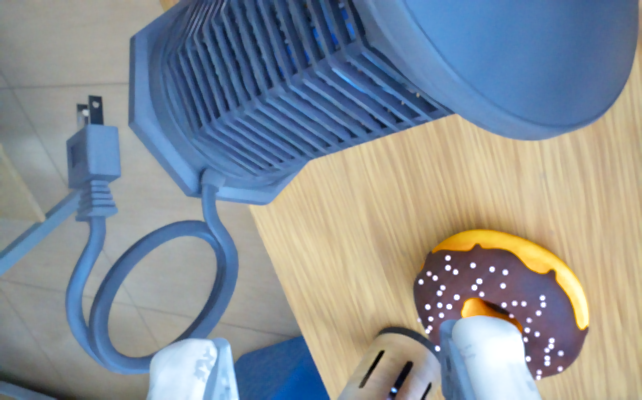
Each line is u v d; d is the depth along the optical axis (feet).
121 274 1.154
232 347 7.789
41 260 8.769
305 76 0.943
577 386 1.632
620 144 1.236
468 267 1.404
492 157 1.378
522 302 1.370
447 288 1.445
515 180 1.384
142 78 1.240
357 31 0.846
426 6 0.727
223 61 1.091
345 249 1.739
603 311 1.469
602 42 0.829
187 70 1.157
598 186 1.305
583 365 1.585
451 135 1.394
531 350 1.429
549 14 0.766
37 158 7.440
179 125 1.208
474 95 0.761
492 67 0.759
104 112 6.442
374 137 1.033
